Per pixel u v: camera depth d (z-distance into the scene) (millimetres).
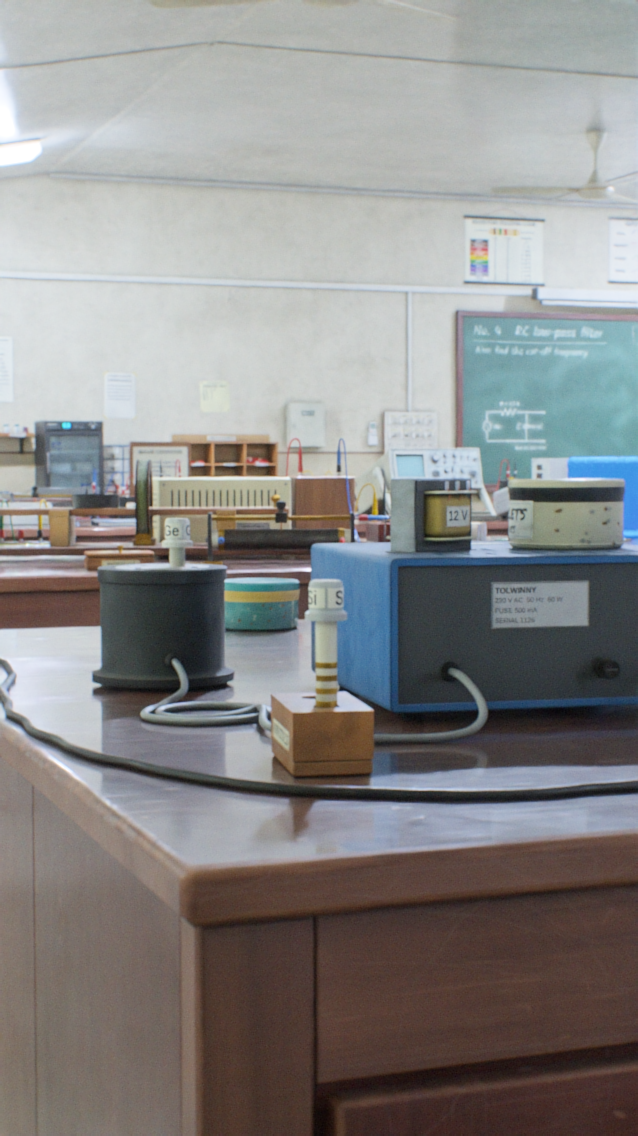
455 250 12468
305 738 1063
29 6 6548
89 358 11606
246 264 11942
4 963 1365
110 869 1016
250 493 3795
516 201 12578
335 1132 866
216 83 8814
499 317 12582
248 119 9725
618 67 8495
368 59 8306
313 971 868
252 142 10411
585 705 1310
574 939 918
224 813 955
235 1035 853
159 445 9465
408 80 8759
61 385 11552
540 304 12588
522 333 12658
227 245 11889
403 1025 887
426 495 1358
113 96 8940
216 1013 849
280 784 1010
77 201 11522
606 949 925
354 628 1375
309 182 11875
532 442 12734
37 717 1326
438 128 10000
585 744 1189
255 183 11905
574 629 1307
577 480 1378
